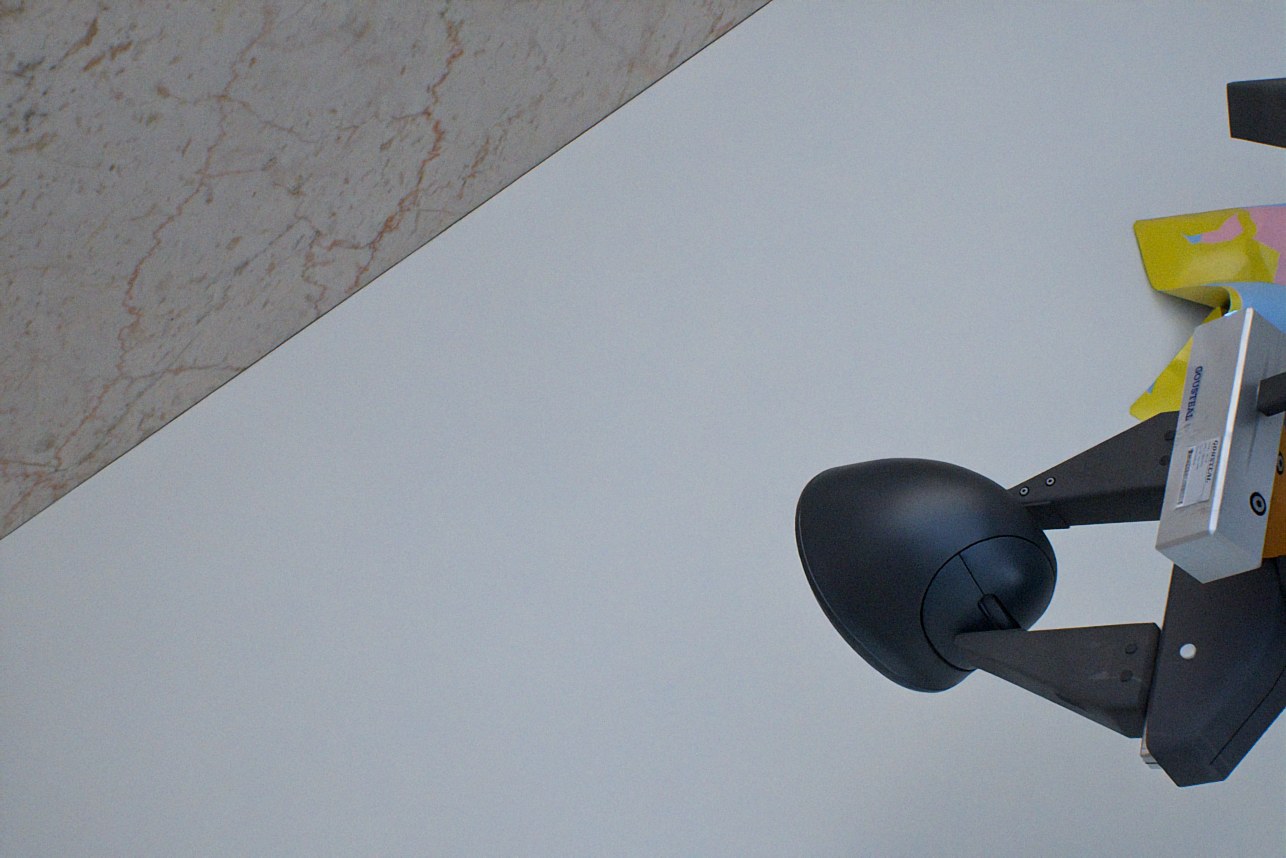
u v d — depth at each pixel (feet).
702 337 4.140
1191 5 4.484
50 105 3.438
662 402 4.074
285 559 3.942
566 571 3.911
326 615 3.886
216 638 3.871
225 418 4.089
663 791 3.705
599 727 3.765
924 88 4.406
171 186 3.719
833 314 4.155
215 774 3.748
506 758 3.743
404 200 4.146
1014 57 4.436
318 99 3.824
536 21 4.081
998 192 4.277
